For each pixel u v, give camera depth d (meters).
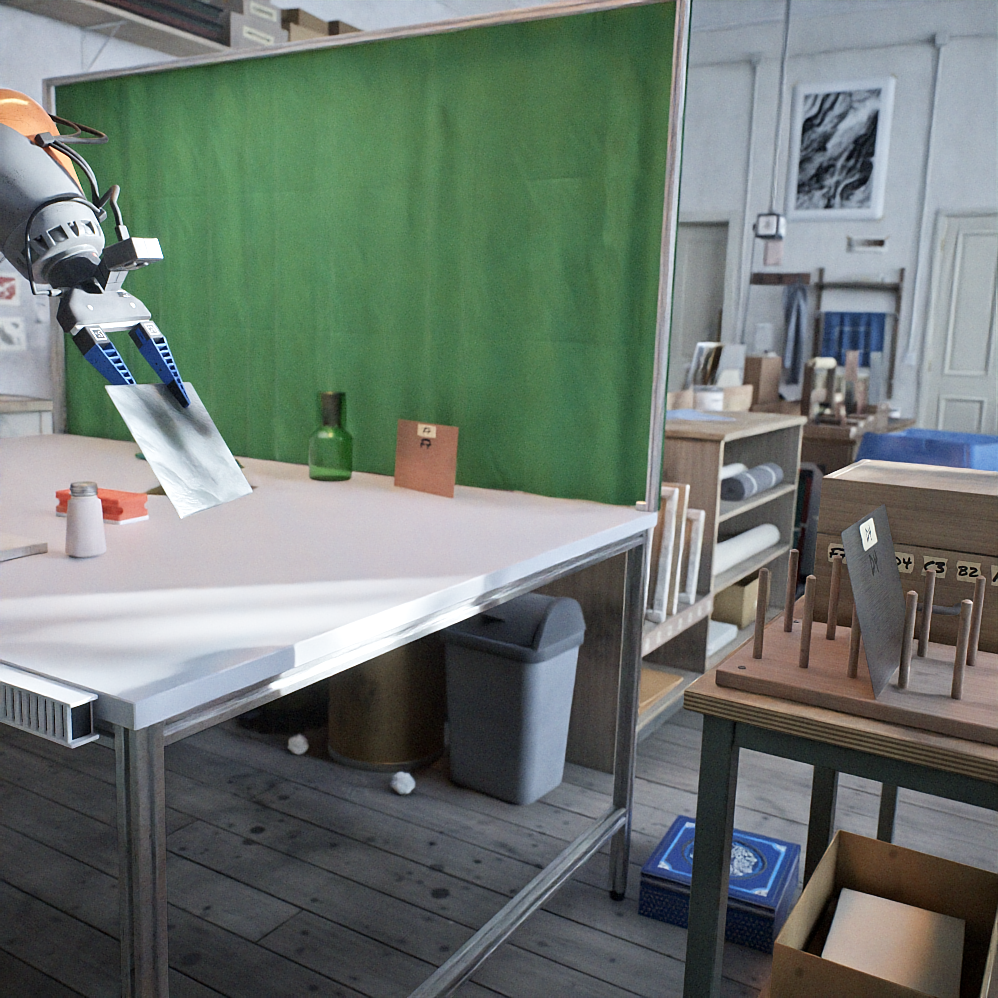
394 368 2.342
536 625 2.484
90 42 4.622
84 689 0.963
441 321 2.260
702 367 4.847
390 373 2.354
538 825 2.465
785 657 0.983
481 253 2.179
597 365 2.086
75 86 2.776
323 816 2.468
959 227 7.346
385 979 1.862
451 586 1.386
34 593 1.275
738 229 8.173
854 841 1.308
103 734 0.974
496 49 2.104
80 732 0.945
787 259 8.011
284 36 5.238
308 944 1.959
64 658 1.039
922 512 1.095
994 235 7.240
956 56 7.220
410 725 2.720
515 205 2.135
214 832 2.372
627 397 2.056
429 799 2.579
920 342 7.576
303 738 2.829
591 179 2.036
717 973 0.981
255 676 1.064
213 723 1.032
